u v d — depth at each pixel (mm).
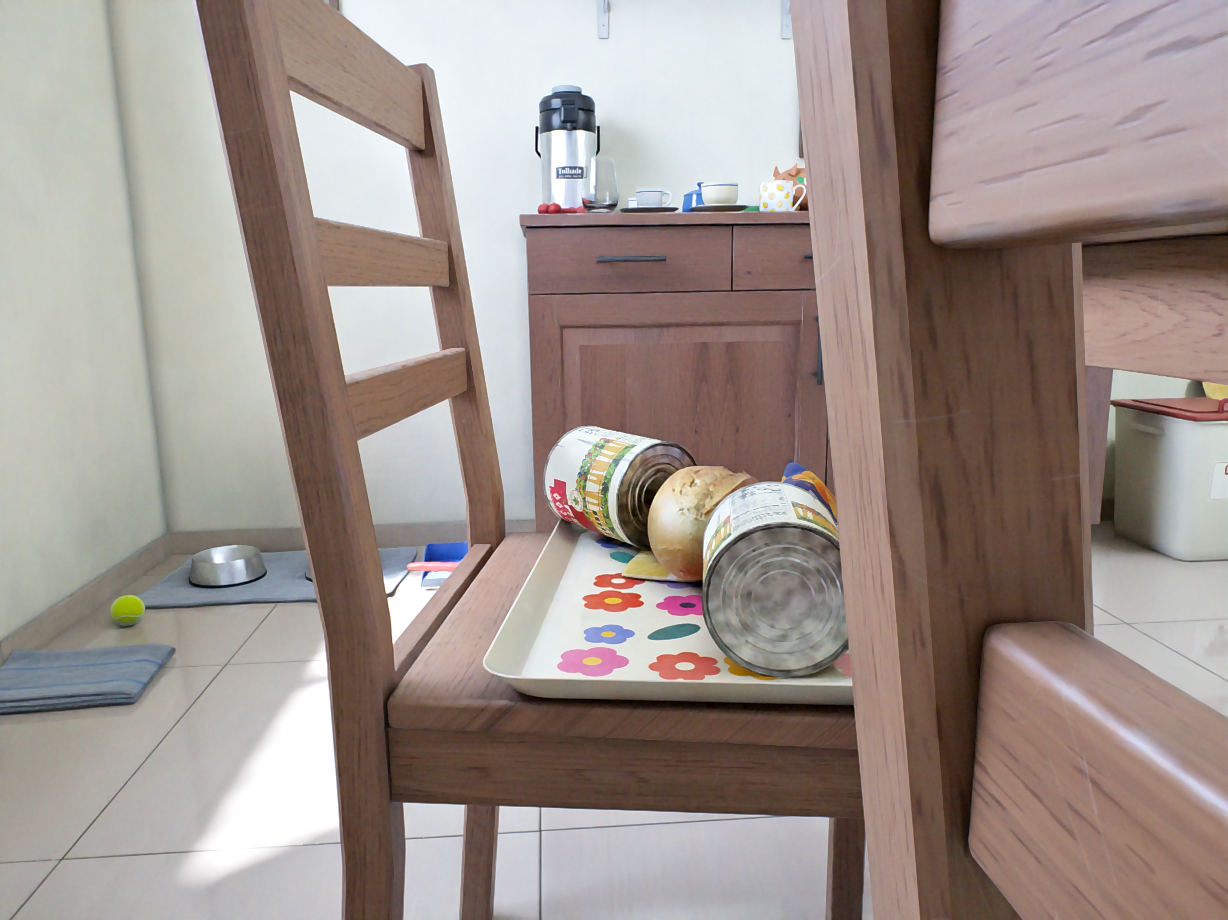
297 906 1043
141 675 1644
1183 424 2208
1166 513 2297
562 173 2173
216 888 1077
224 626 1931
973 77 115
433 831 1184
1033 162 102
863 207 135
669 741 551
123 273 2253
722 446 2092
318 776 1324
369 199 2343
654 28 2317
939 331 135
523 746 559
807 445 2105
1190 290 540
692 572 714
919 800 154
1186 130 79
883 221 133
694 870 1096
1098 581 2124
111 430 2165
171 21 2228
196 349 2381
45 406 1883
